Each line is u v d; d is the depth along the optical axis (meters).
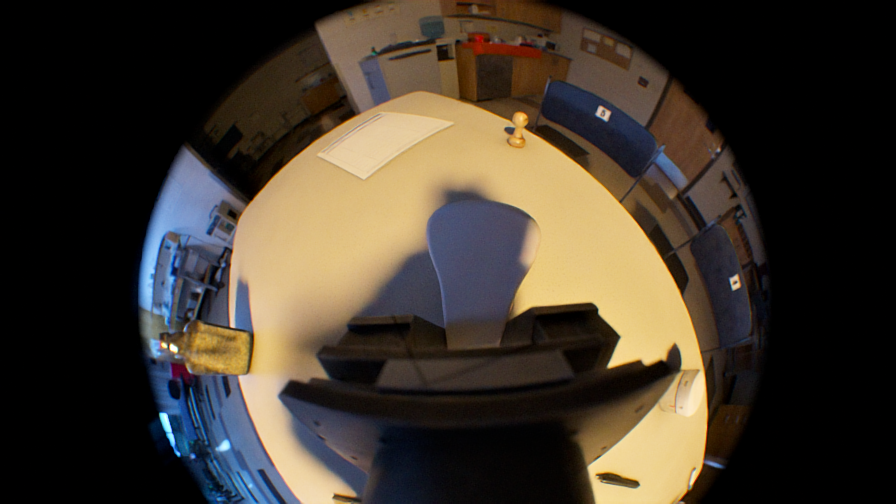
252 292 0.225
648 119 0.715
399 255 0.206
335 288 0.205
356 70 0.757
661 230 0.945
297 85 1.175
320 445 0.162
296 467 0.151
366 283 0.202
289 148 1.903
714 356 0.599
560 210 0.204
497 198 0.214
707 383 0.564
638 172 0.363
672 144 0.658
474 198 0.216
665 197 1.024
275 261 0.231
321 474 0.150
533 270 0.190
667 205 1.000
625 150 0.353
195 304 0.981
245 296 0.227
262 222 0.270
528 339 0.064
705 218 0.790
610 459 0.129
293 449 0.159
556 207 0.206
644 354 0.155
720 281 0.209
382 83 0.809
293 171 0.304
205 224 0.793
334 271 0.211
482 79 1.152
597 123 0.363
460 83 1.344
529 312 0.062
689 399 0.082
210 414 0.872
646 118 0.732
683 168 0.742
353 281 0.204
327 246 0.221
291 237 0.238
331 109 2.235
